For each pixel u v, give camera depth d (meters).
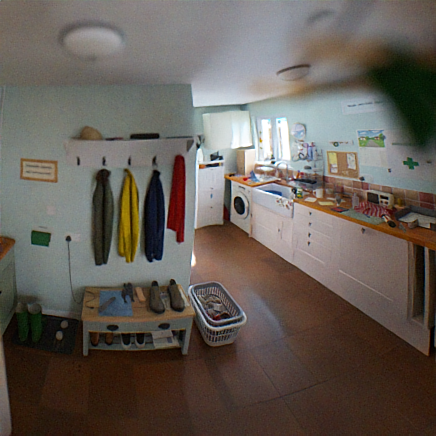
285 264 1.246
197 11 0.594
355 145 1.098
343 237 0.792
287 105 2.182
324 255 0.896
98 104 1.667
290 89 0.240
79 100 1.692
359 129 1.076
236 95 2.301
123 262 1.270
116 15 0.659
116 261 1.279
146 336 0.899
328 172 1.362
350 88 0.220
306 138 1.779
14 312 1.066
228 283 1.287
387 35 0.455
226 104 3.327
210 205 2.740
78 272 1.273
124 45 0.903
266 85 0.248
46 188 1.513
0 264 1.076
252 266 1.415
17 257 1.345
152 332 0.877
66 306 1.171
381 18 0.371
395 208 0.580
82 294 1.203
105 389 0.528
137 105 1.632
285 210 1.509
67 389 0.527
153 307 0.897
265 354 0.519
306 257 1.060
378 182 0.807
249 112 3.116
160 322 0.813
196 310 0.962
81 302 1.177
